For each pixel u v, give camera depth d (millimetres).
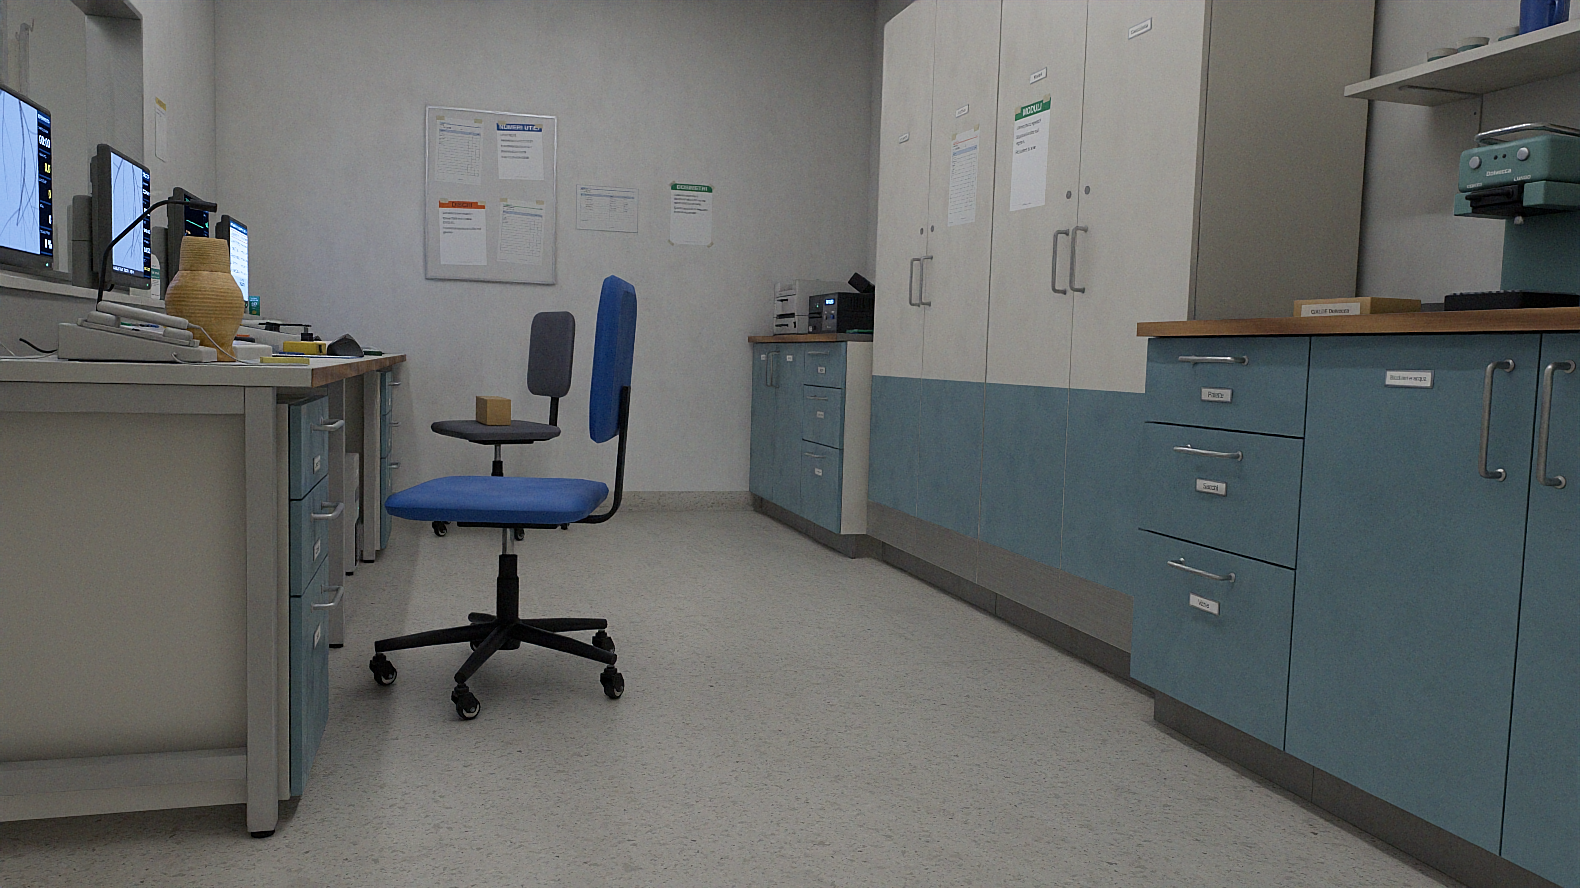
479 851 1802
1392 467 1846
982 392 3543
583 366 5587
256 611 1793
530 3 5378
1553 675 1573
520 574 4026
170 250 3637
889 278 4309
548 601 3607
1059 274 3099
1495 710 1660
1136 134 2754
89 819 1876
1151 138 2695
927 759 2280
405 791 2035
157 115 4037
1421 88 2341
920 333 4019
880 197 4407
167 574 1803
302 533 1867
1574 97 2194
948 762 2266
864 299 4956
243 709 1852
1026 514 3266
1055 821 1989
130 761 1764
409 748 2253
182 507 1802
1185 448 2304
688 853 1817
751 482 5801
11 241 2202
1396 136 2608
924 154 3997
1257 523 2154
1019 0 3331
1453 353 1735
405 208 5292
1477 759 1689
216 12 5002
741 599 3724
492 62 5351
